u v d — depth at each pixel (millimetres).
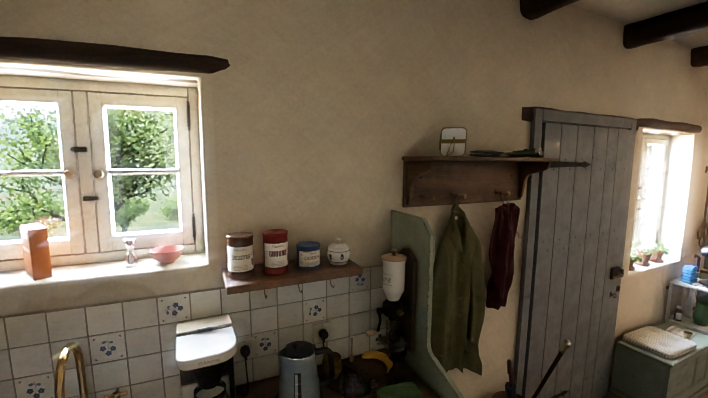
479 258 1736
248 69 1268
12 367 1051
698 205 2977
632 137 2341
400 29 1516
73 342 1036
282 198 1377
